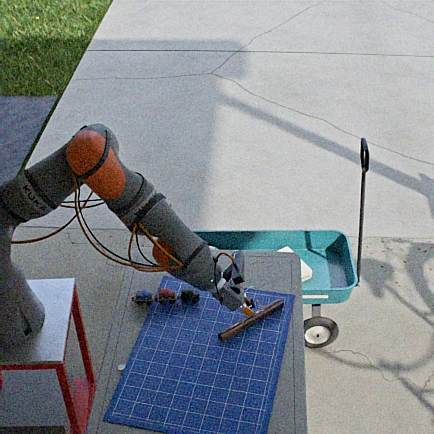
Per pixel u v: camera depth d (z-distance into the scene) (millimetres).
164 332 2103
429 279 3345
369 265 3438
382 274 3383
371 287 3311
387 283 3330
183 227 1896
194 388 1930
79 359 2976
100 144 1779
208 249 1929
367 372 2892
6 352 2057
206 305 2194
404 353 2970
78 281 3378
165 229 1874
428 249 3527
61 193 1871
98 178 1779
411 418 2693
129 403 1889
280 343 2060
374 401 2769
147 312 2177
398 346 3004
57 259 3512
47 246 3596
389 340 3034
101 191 1810
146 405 1883
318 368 2918
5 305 2025
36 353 2054
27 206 1852
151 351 2042
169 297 2181
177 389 1927
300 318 2146
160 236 1877
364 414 2718
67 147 1810
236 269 1970
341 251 3124
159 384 1942
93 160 1759
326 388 2830
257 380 1949
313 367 2923
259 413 1857
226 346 2054
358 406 2751
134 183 1840
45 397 2420
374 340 3037
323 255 3128
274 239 3137
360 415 2715
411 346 3001
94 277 3400
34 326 2113
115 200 1836
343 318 3150
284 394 1911
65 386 2107
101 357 2985
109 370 1989
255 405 1879
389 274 3381
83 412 2488
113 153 1806
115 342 2077
